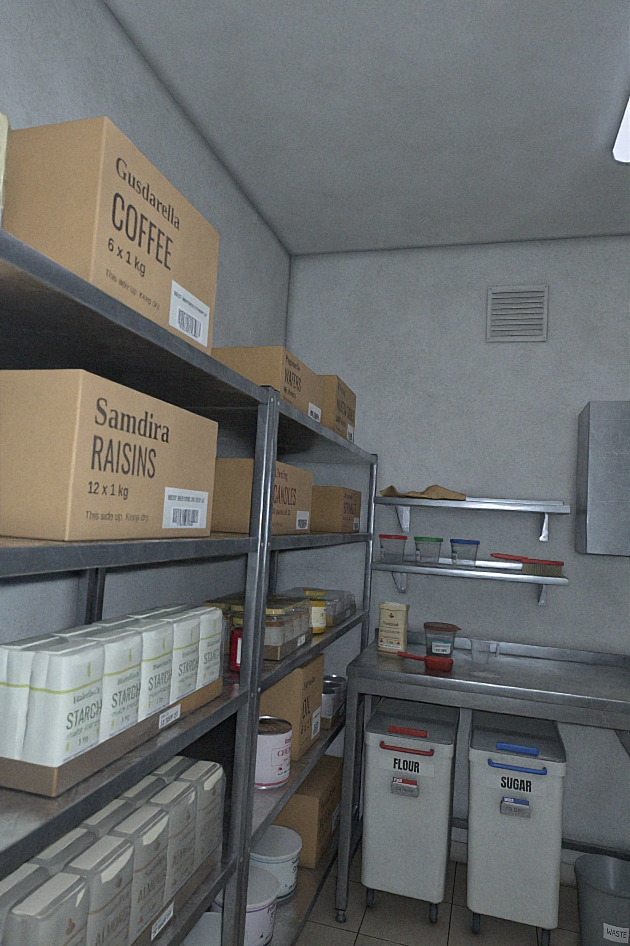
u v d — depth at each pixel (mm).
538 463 2751
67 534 852
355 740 2285
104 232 900
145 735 1078
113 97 1701
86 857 1002
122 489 974
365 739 2326
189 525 1197
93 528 906
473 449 2835
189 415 1180
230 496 1663
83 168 897
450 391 2888
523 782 2158
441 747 2238
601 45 1687
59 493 859
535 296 2798
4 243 691
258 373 1696
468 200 2530
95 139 895
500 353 2841
